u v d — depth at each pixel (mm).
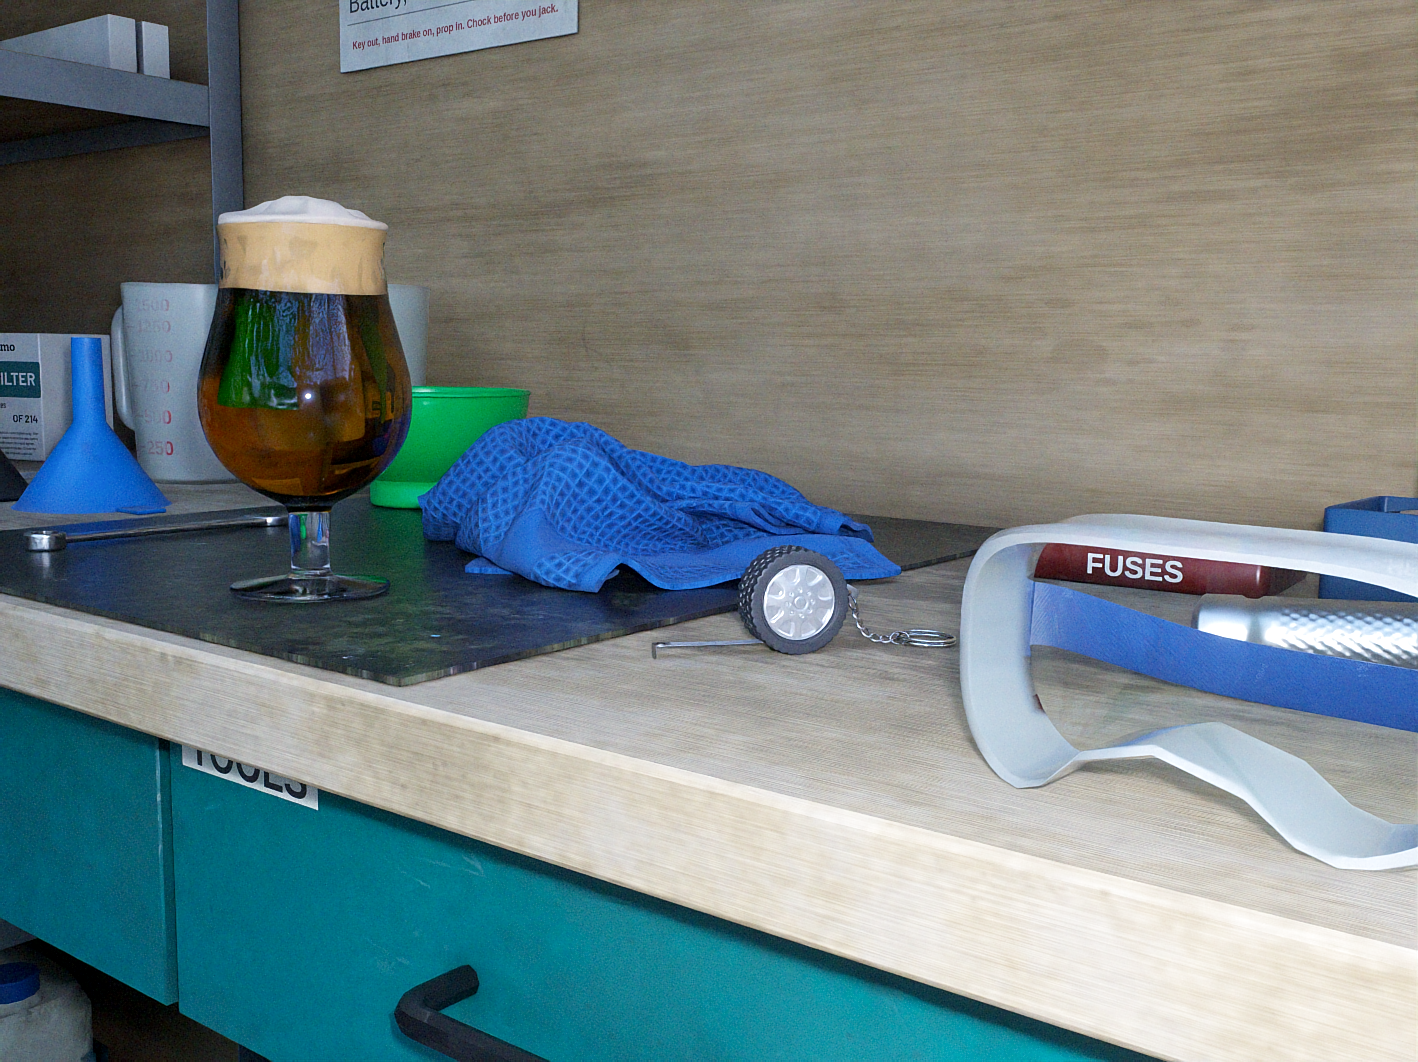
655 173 1090
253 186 1405
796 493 893
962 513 955
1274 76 807
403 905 554
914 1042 413
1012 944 332
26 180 1675
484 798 441
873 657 543
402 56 1248
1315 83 794
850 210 987
